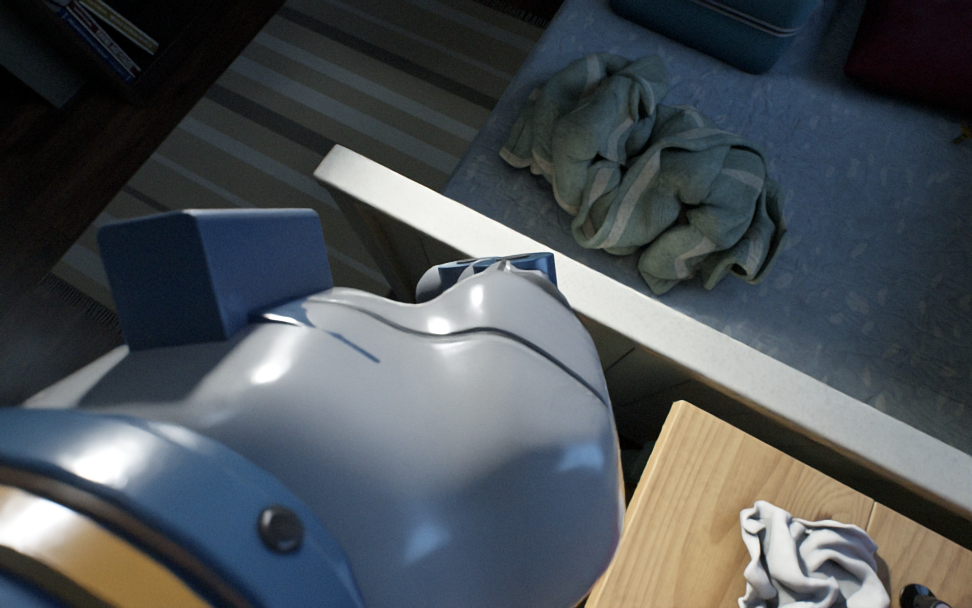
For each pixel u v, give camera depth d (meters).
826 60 0.877
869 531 0.434
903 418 0.682
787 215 0.784
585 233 0.728
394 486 0.050
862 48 0.793
